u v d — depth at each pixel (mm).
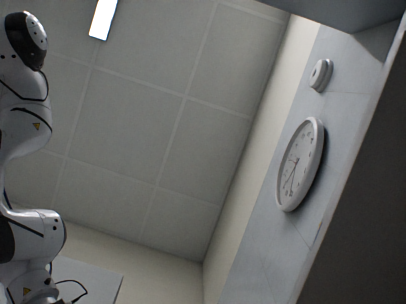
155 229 2525
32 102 800
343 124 1000
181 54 2347
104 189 2486
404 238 457
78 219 2520
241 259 1581
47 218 740
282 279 1067
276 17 2306
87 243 2319
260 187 1674
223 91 2380
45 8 2311
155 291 2052
